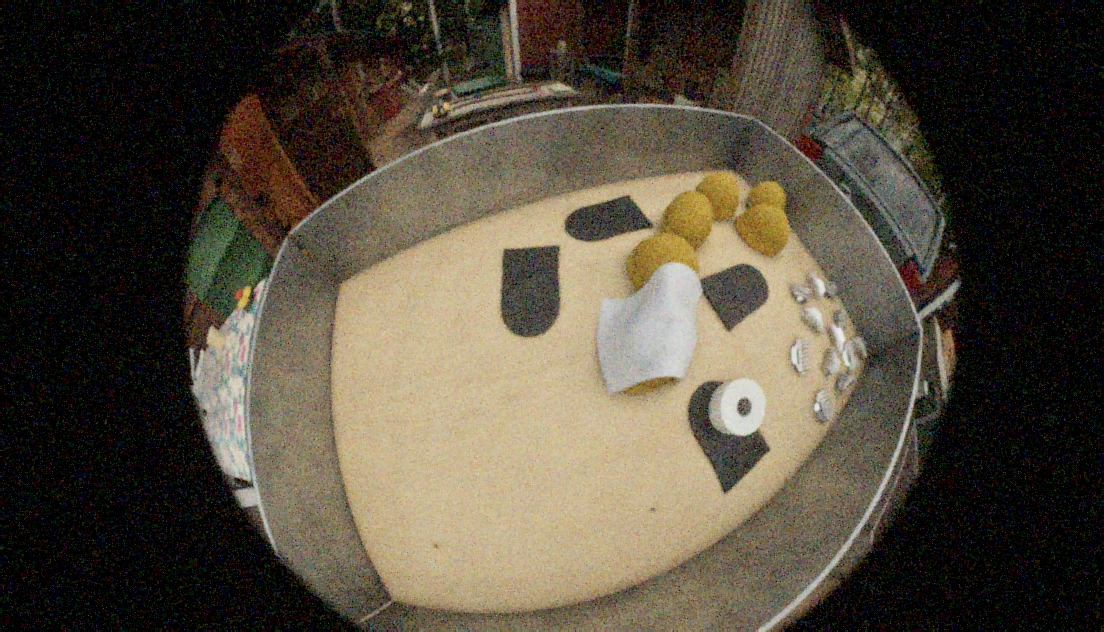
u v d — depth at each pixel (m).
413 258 0.739
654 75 3.601
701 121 0.720
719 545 0.302
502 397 0.530
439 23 5.646
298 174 1.295
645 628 0.133
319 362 0.490
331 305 0.626
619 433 0.488
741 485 0.391
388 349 0.580
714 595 0.154
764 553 0.189
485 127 0.541
